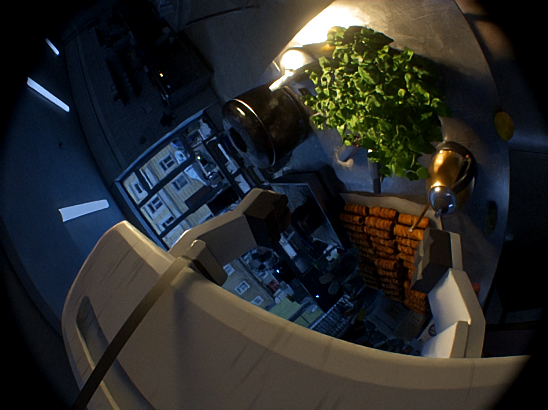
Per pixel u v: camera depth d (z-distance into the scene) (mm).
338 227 1079
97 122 2331
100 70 2000
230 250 80
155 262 53
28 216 425
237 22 1452
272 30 1315
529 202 381
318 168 950
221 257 79
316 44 347
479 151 260
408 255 659
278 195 80
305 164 1021
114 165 2733
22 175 380
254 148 756
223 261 81
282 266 3837
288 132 750
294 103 723
